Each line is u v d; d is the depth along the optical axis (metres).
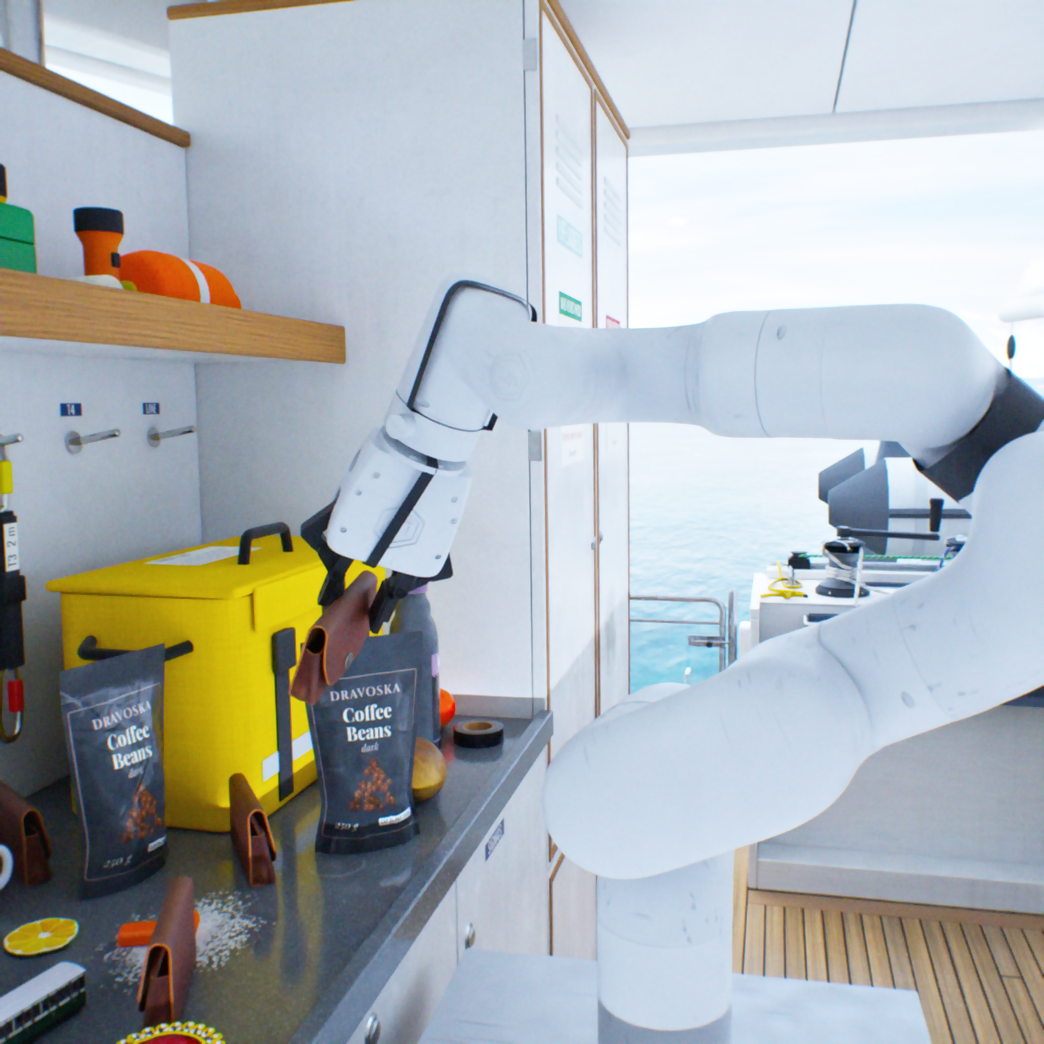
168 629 1.097
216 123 1.515
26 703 1.215
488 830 1.154
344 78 1.465
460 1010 0.893
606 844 0.623
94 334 0.948
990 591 0.575
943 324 0.616
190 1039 0.708
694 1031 0.701
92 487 1.328
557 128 1.533
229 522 1.574
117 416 1.377
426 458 0.831
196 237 1.540
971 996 2.416
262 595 1.110
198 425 1.569
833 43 2.249
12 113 1.183
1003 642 0.575
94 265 1.073
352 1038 0.816
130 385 1.404
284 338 1.314
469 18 1.417
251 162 1.509
